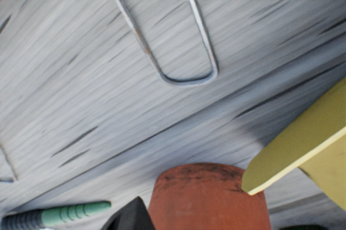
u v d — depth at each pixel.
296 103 0.260
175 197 0.324
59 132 0.313
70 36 0.225
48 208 0.456
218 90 0.254
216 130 0.293
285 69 0.241
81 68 0.247
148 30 0.217
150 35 0.219
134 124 0.294
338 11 0.194
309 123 0.215
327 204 0.389
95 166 0.370
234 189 0.322
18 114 0.295
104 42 0.227
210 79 0.240
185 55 0.230
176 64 0.236
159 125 0.292
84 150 0.332
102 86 0.260
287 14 0.199
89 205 0.426
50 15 0.211
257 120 0.279
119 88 0.260
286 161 0.212
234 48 0.222
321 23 0.202
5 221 0.468
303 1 0.191
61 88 0.266
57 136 0.319
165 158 0.334
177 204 0.318
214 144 0.310
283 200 0.387
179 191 0.325
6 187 0.419
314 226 0.437
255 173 0.249
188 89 0.256
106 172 0.363
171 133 0.306
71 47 0.232
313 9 0.195
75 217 0.433
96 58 0.239
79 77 0.255
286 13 0.198
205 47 0.220
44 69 0.250
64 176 0.377
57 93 0.271
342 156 0.277
